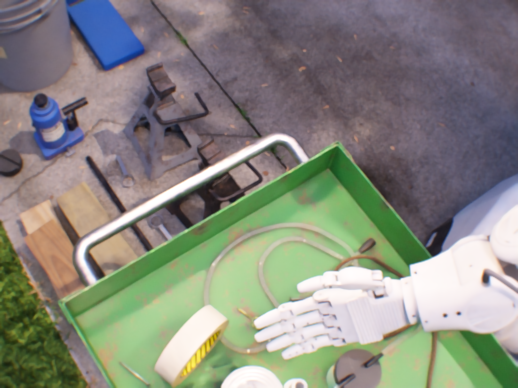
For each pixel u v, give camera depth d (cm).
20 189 149.6
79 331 70.1
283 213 88.7
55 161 154.6
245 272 83.6
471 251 62.6
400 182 162.7
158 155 150.5
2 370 124.6
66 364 126.4
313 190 91.1
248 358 77.8
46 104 140.9
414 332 81.7
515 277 57.7
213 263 83.7
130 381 74.5
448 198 161.9
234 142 163.2
